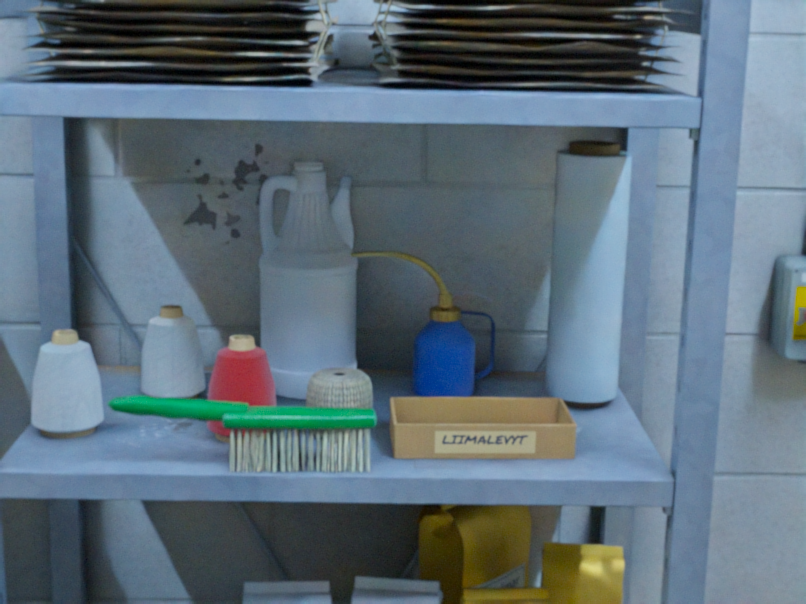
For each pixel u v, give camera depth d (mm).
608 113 1299
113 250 1746
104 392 1650
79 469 1386
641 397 1761
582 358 1599
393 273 1760
